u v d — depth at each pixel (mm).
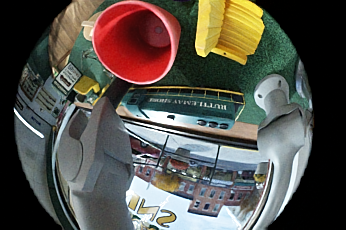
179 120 198
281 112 59
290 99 59
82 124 101
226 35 72
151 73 112
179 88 186
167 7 62
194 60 145
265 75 85
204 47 53
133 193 425
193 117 165
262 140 95
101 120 73
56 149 1164
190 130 468
